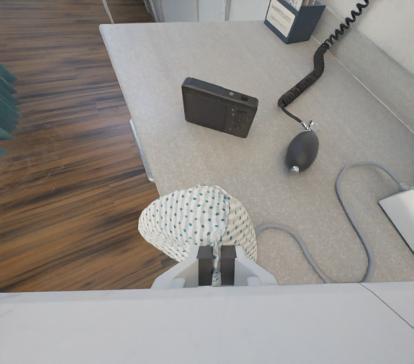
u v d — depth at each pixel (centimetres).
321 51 38.2
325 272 19.5
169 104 26.2
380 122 34.2
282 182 23.7
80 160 110.2
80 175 106.2
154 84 27.5
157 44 32.1
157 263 93.3
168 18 152.4
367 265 20.7
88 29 167.7
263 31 41.9
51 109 122.4
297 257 19.6
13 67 132.2
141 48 30.8
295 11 36.1
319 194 24.0
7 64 132.4
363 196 25.2
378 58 35.2
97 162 111.7
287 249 19.8
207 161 23.0
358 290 5.8
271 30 42.8
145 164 30.3
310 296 5.5
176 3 124.1
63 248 88.7
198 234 11.4
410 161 30.6
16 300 5.0
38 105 121.9
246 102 20.2
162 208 13.1
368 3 33.1
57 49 148.7
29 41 146.9
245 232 12.0
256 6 60.3
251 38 39.4
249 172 23.5
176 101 26.7
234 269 9.3
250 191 22.2
